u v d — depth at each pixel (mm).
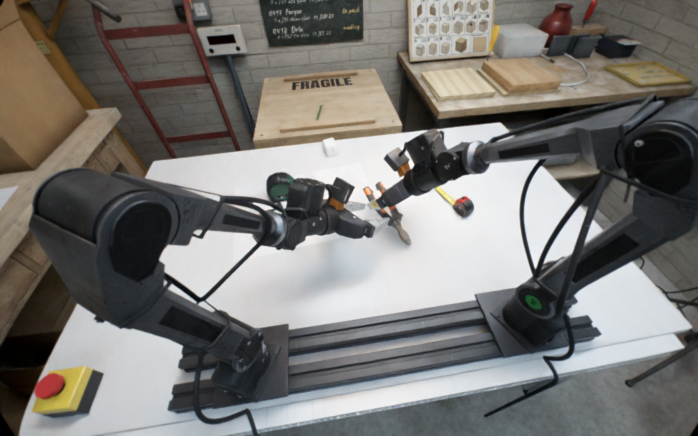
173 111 1685
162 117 1702
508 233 766
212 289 398
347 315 629
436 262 713
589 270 375
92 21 1329
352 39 1524
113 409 521
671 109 267
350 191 582
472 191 879
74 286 228
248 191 912
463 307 591
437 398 543
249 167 996
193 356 549
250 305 652
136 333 616
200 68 1538
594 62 1424
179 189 275
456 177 499
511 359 557
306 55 1565
